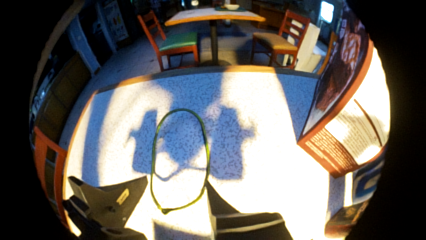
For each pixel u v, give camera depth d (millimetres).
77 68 1431
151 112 184
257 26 2614
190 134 158
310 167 116
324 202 82
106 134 167
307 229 68
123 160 141
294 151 132
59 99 1025
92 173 125
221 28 2583
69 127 1181
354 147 57
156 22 979
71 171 120
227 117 169
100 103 217
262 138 148
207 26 2779
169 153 145
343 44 65
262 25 2728
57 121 984
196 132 160
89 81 1957
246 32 2365
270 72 222
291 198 100
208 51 1775
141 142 156
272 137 147
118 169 133
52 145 153
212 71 229
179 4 3474
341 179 90
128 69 1780
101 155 144
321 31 2420
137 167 135
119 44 2676
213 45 1169
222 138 152
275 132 150
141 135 162
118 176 127
